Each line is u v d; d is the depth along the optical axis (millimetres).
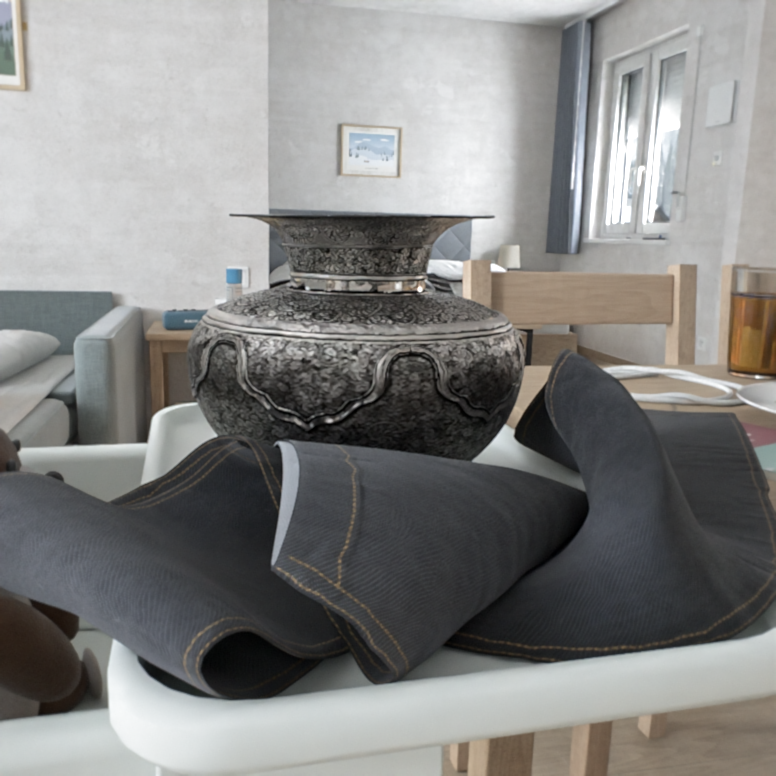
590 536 307
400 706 238
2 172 2737
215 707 229
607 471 328
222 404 395
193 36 2784
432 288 4325
